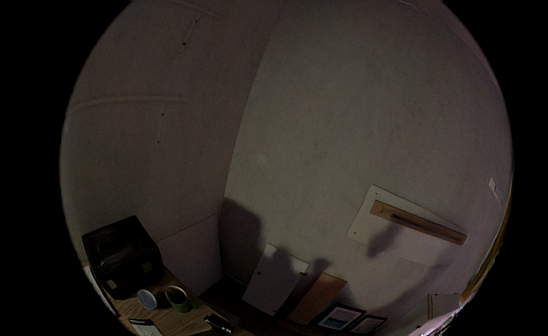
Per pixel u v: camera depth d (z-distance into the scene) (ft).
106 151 1.138
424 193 2.328
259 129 3.308
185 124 2.254
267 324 3.178
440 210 2.200
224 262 4.423
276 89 3.057
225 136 3.201
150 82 1.417
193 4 1.164
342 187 2.893
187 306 1.189
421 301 2.087
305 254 3.360
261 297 3.607
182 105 2.057
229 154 3.534
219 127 2.955
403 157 2.423
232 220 3.947
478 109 1.443
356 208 2.848
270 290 3.541
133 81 1.173
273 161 3.299
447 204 2.122
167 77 1.614
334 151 2.856
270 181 3.388
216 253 3.994
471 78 1.326
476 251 1.537
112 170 1.293
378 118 2.494
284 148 3.178
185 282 2.927
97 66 0.448
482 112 1.374
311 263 3.343
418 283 2.417
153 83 1.466
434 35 1.531
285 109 3.056
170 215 2.535
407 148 2.374
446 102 1.887
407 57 2.037
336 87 2.663
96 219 1.007
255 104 3.261
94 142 0.901
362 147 2.671
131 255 1.058
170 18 1.058
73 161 0.512
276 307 3.474
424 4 0.973
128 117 1.330
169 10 0.934
